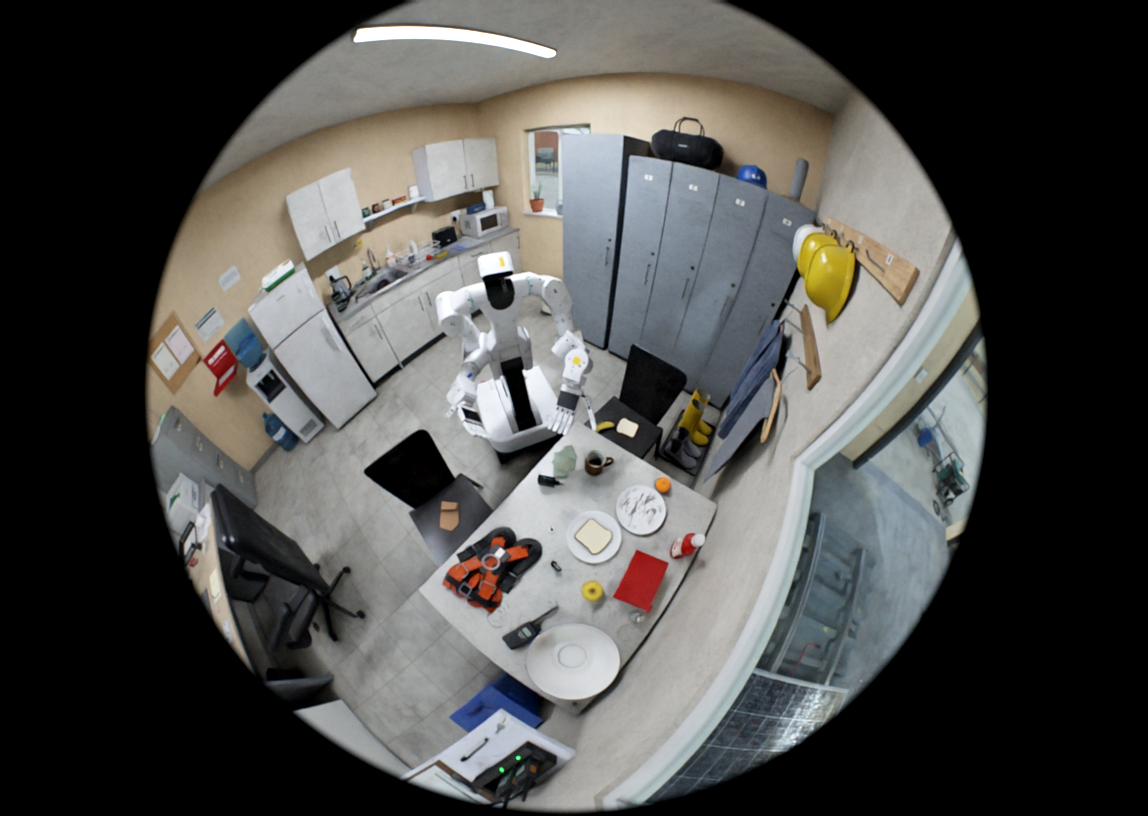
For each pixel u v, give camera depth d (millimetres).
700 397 1816
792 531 423
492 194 2483
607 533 887
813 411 552
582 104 1386
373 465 953
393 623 1041
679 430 1919
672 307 1860
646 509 954
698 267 1531
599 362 2554
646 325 2120
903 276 196
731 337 1681
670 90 979
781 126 737
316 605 700
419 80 781
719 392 2034
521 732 292
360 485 1665
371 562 1293
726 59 453
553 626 614
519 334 1234
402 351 2372
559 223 2452
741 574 473
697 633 437
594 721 367
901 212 168
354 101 671
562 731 395
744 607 363
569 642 625
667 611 699
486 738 260
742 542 583
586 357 895
